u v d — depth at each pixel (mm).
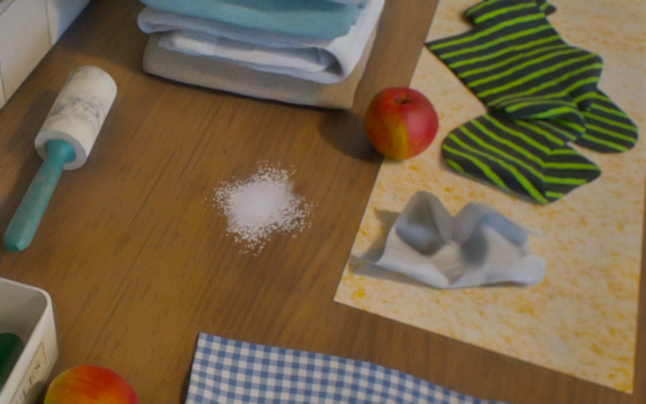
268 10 835
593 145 853
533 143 844
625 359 691
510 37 969
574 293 736
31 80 938
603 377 680
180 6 852
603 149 849
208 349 701
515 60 935
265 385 679
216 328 717
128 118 895
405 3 1028
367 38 882
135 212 806
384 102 813
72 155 820
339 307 730
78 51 972
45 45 957
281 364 691
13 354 675
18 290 661
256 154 856
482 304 729
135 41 983
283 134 876
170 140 871
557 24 996
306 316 724
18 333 707
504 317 720
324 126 883
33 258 769
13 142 872
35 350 634
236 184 829
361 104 906
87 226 794
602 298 732
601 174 821
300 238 782
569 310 724
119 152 860
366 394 672
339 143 866
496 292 737
